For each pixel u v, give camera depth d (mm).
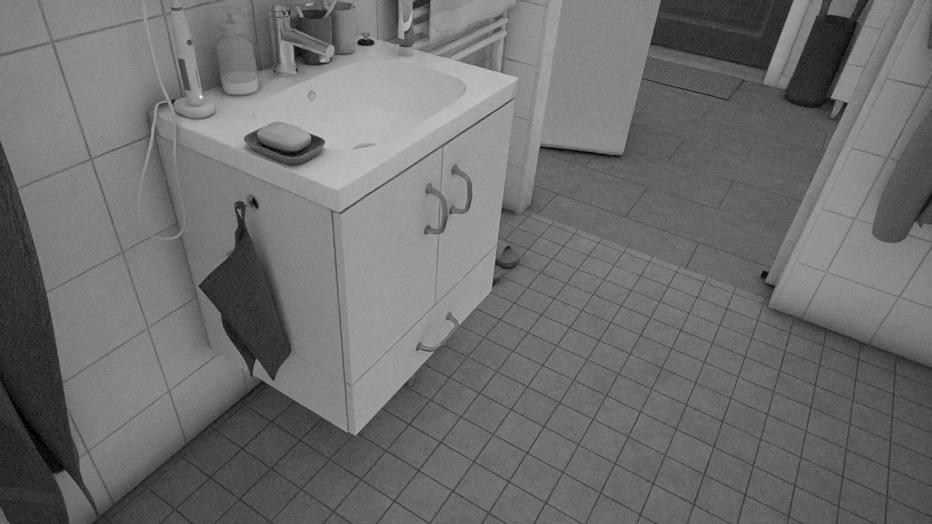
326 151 1028
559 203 2561
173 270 1305
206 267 1292
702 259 2294
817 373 1858
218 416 1611
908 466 1604
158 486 1452
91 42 990
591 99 2765
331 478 1492
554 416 1676
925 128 1504
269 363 1217
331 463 1525
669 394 1759
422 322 1385
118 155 1101
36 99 951
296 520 1402
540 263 2223
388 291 1193
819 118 3419
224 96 1184
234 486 1462
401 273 1212
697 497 1501
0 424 1000
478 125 1263
